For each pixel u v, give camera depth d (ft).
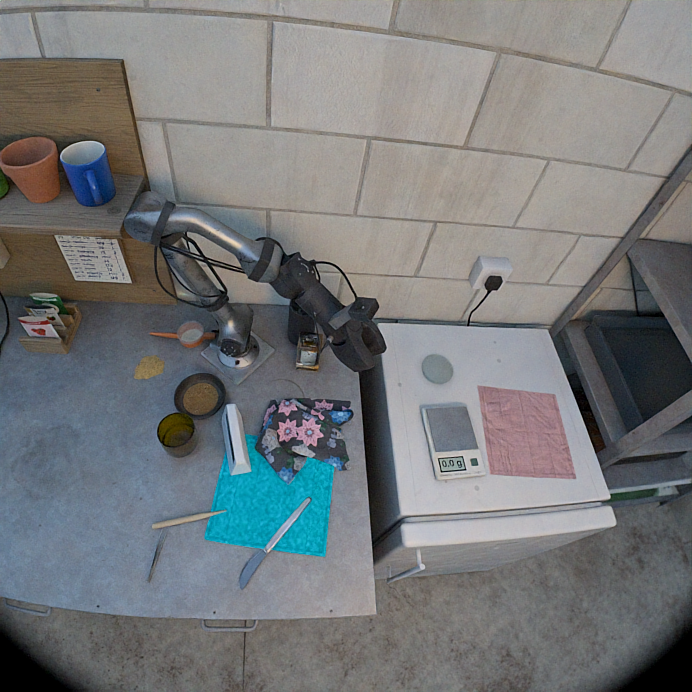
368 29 2.236
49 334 3.227
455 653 4.495
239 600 2.442
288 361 3.596
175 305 3.808
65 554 2.429
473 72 2.425
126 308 3.712
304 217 3.207
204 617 2.350
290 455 2.981
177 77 2.356
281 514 2.802
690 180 3.077
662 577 5.214
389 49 2.308
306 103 2.532
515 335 4.167
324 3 2.109
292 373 3.527
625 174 3.023
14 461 2.731
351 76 2.419
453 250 3.564
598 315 4.141
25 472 2.701
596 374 3.943
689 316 2.936
